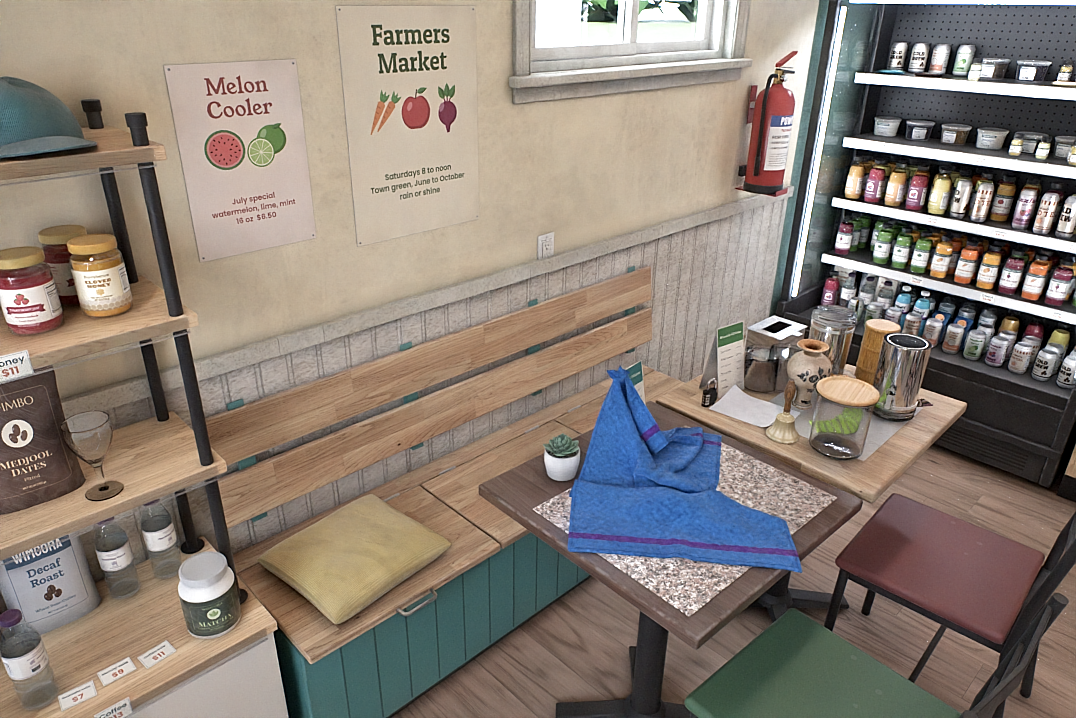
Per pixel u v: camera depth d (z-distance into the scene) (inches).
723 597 54.68
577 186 93.81
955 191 125.34
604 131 94.01
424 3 71.06
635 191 102.11
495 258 88.03
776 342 85.45
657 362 120.07
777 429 74.13
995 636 66.86
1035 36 119.36
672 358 122.66
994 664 86.18
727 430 76.05
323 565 69.55
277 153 65.75
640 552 58.69
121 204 58.51
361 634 69.17
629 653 86.01
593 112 91.56
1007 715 80.03
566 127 89.21
